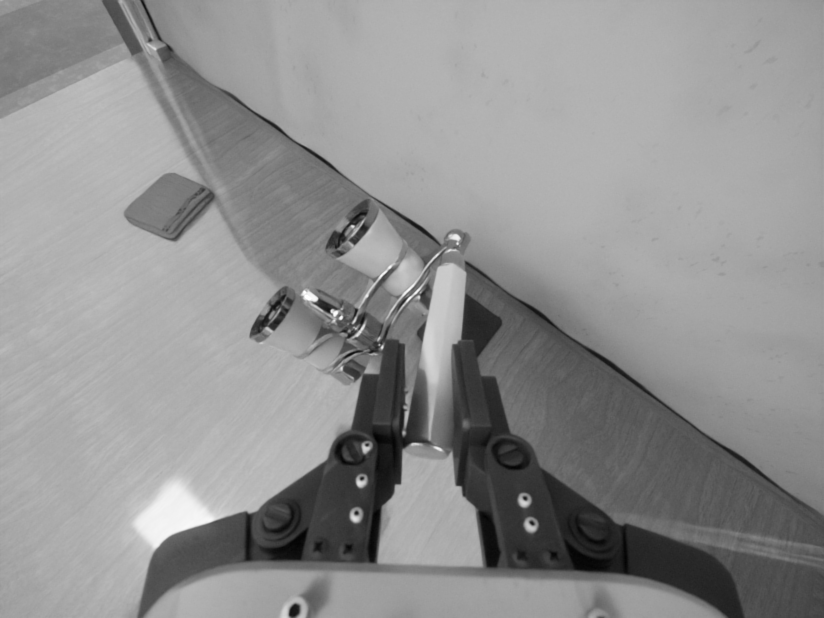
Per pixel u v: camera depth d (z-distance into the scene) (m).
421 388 0.120
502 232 0.507
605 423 0.516
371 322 0.170
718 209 0.312
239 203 0.604
